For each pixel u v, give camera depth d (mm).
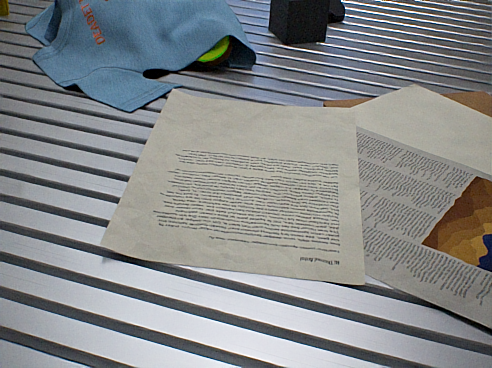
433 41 986
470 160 685
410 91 822
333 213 600
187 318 482
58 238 554
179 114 739
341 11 1029
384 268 540
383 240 570
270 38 958
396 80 858
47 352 462
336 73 866
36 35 916
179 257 538
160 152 666
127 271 521
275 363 451
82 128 713
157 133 693
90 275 515
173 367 443
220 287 512
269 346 464
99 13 838
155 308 489
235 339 468
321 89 822
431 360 460
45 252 535
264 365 452
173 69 840
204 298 501
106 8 839
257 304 498
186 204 600
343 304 503
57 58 842
